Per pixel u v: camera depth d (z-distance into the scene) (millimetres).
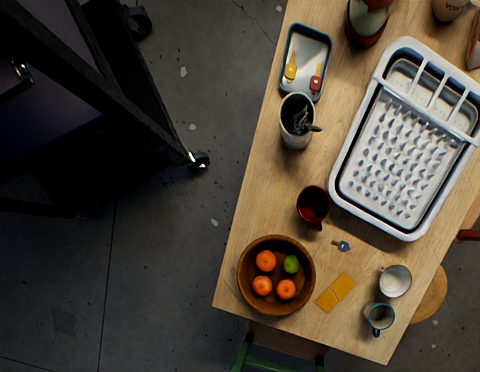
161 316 1669
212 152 1363
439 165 714
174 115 1307
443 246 848
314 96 704
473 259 1570
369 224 822
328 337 954
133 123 829
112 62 1087
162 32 1198
